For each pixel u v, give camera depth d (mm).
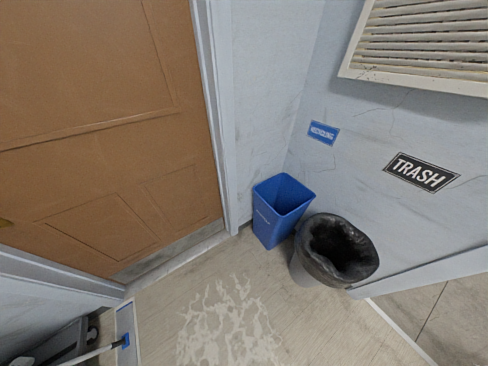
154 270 1186
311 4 525
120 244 849
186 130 653
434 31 379
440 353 843
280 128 836
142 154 616
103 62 414
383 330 915
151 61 464
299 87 727
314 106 732
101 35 385
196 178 844
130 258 967
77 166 525
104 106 469
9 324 666
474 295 1022
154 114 548
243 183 970
